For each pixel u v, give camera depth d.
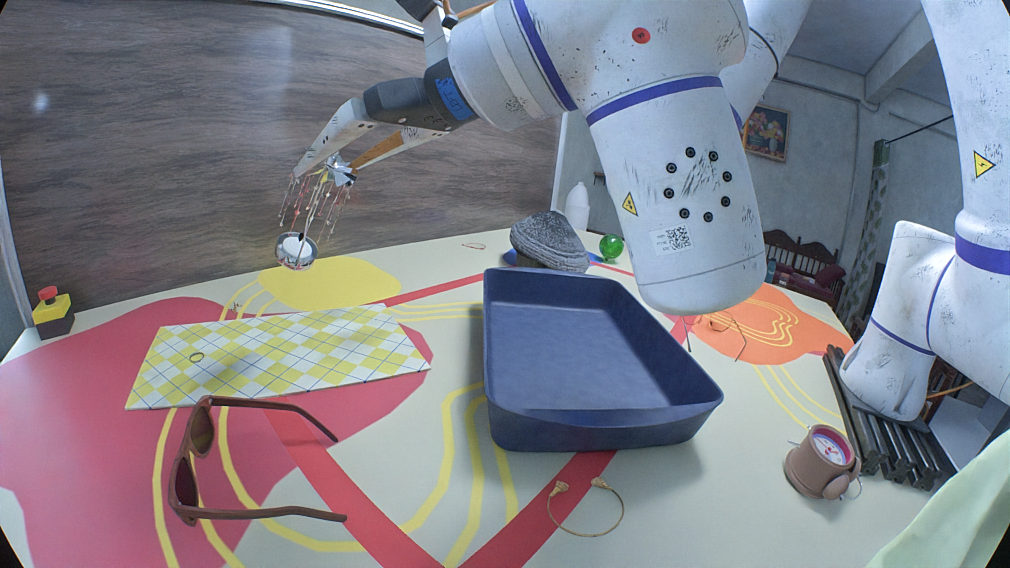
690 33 0.155
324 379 0.387
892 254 0.314
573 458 0.327
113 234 0.375
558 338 0.575
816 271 3.056
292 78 0.613
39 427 0.116
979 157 0.107
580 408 0.404
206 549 0.138
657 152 0.178
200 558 0.128
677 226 0.186
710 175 0.171
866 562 0.123
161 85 0.377
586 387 0.447
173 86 0.401
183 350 0.354
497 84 0.205
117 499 0.124
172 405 0.258
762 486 0.265
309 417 0.290
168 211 0.476
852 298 2.481
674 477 0.297
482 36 0.193
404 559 0.197
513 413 0.290
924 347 0.235
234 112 0.535
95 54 0.230
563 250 0.874
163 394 0.266
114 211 0.368
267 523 0.189
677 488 0.282
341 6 0.610
